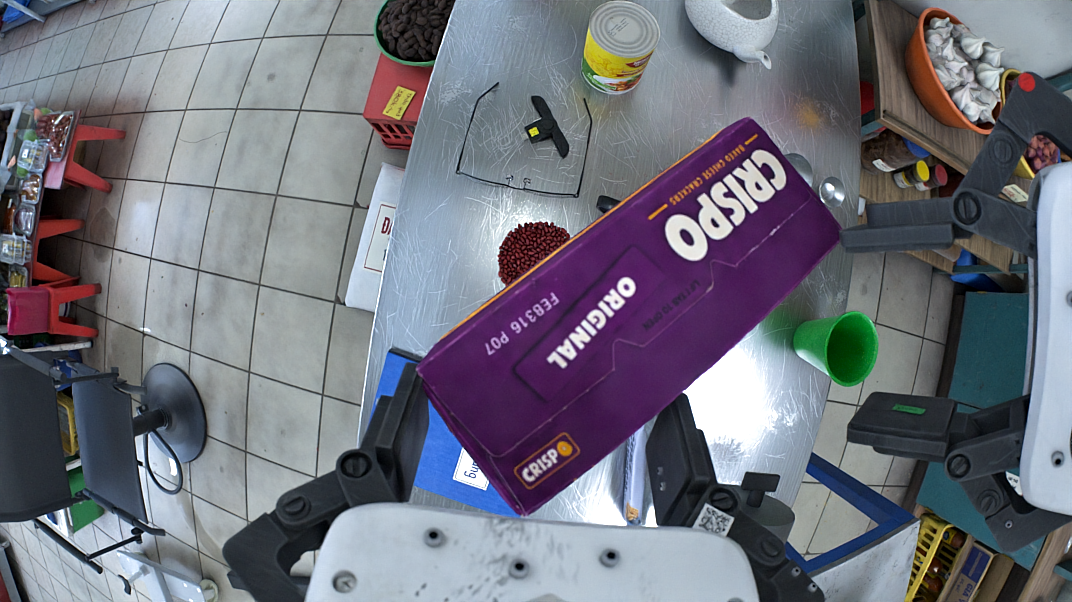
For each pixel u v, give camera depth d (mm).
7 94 1325
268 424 1392
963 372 1187
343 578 80
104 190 1319
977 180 81
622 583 84
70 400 1353
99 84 1327
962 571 924
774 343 538
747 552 111
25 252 1051
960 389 1187
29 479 738
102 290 1379
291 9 1312
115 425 946
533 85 525
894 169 829
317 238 1357
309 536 109
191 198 1354
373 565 82
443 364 150
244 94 1332
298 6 1311
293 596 88
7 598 1338
